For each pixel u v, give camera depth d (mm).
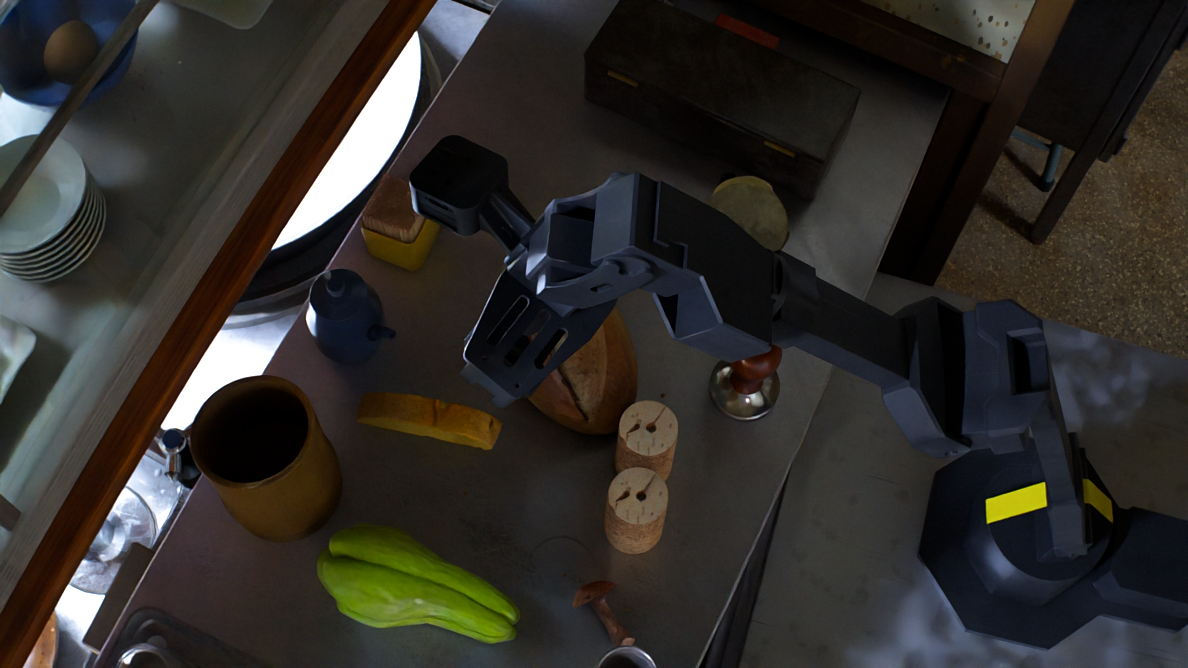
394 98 1493
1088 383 1332
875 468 1292
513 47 1278
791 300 798
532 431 1119
